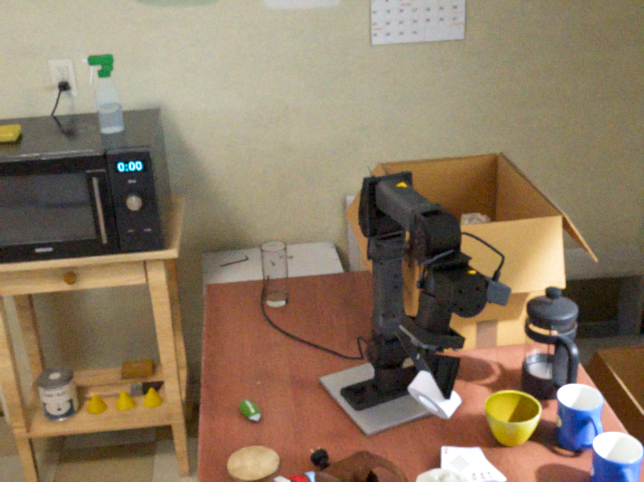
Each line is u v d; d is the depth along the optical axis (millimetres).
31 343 2756
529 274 1786
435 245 1329
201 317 2901
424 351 1341
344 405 1709
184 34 2512
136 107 2585
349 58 2591
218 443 1635
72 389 2612
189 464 2694
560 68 2671
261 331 2005
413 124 2697
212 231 2776
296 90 2614
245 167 2699
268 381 1817
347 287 2184
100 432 2917
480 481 1483
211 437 1652
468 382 1782
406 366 1826
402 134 2707
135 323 2885
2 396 2930
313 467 1560
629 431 1920
